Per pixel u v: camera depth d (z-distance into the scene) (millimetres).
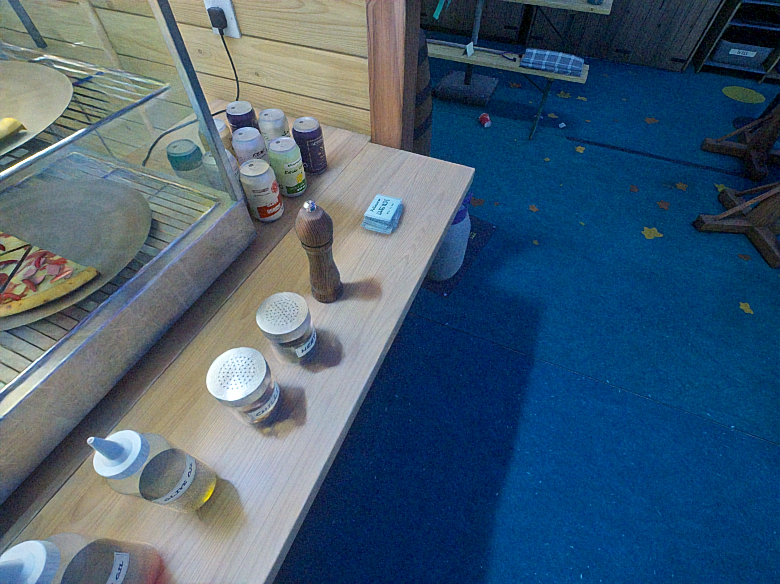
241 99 1082
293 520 446
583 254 2046
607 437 1438
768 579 1173
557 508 1287
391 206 758
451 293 1866
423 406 1504
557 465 1373
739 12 3342
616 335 1725
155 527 440
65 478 471
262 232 754
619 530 1249
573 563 1192
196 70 1070
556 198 2349
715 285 1920
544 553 1207
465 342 1692
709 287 1912
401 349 1665
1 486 433
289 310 514
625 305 1833
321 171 875
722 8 3440
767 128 2466
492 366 1619
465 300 1840
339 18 808
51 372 446
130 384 550
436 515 1269
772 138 2427
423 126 1564
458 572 1174
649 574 1177
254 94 1050
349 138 980
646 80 3450
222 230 633
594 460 1385
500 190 2392
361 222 777
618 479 1346
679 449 1414
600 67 3621
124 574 358
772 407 1520
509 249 2063
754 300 1863
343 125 1007
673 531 1249
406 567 1180
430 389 1550
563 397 1536
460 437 1431
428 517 1265
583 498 1307
